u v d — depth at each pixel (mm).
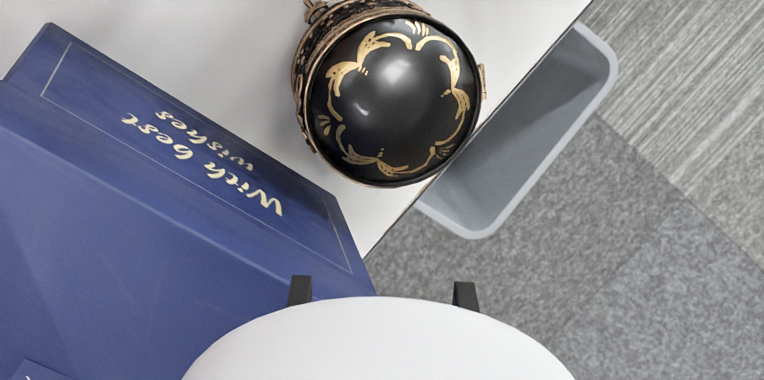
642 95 1390
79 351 209
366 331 125
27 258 196
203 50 305
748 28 1385
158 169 234
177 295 209
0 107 191
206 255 207
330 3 308
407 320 129
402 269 1418
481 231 952
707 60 1392
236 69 310
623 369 1623
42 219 194
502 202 958
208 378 126
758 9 1375
